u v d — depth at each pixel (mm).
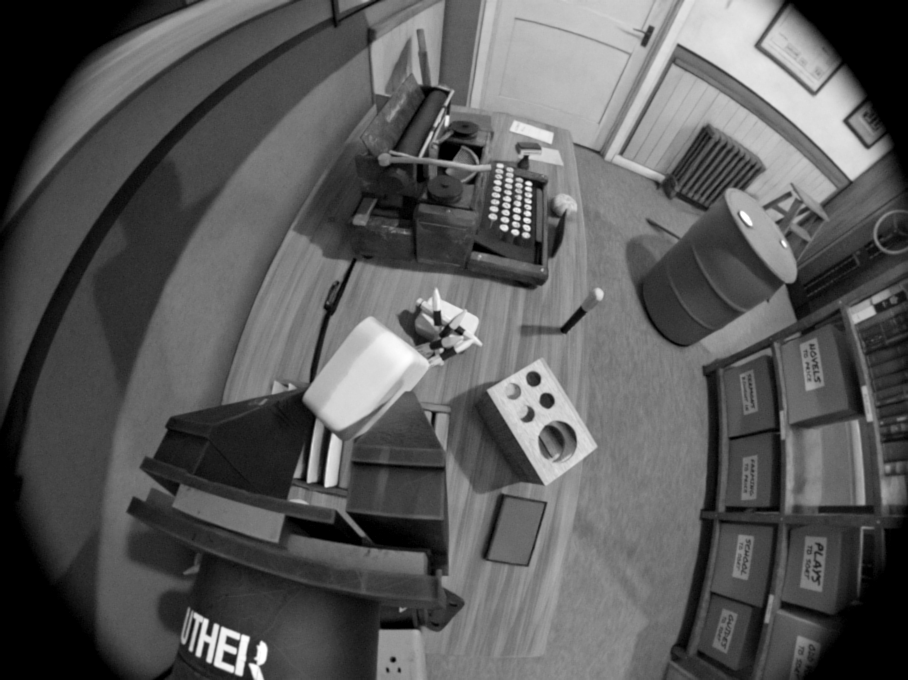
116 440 229
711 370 1324
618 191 1781
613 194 1759
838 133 810
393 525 74
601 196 1730
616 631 906
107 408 217
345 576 53
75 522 147
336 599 60
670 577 1003
